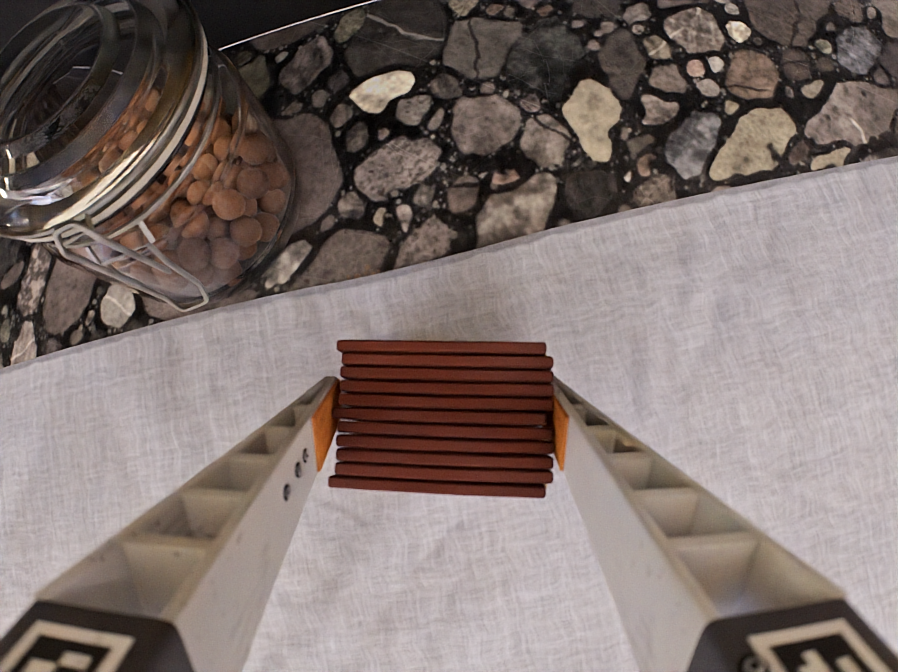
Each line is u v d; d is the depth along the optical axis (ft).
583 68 0.709
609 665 0.541
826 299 0.597
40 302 0.740
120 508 0.649
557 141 0.688
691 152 0.663
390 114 0.728
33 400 0.702
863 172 0.622
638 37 0.711
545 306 0.638
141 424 0.671
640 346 0.615
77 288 0.735
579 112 0.694
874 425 0.556
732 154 0.655
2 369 0.721
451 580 0.584
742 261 0.621
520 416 0.424
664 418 0.594
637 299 0.627
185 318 0.694
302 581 0.603
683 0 0.718
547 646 0.555
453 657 0.564
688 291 0.621
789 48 0.681
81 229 0.399
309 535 0.614
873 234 0.604
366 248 0.687
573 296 0.636
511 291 0.647
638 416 0.598
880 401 0.561
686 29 0.706
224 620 0.215
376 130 0.725
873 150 0.632
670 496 0.265
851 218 0.613
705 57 0.692
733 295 0.613
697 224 0.638
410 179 0.701
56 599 0.180
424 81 0.734
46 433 0.687
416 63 0.743
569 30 0.726
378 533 0.605
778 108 0.662
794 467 0.561
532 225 0.667
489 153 0.696
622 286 0.633
